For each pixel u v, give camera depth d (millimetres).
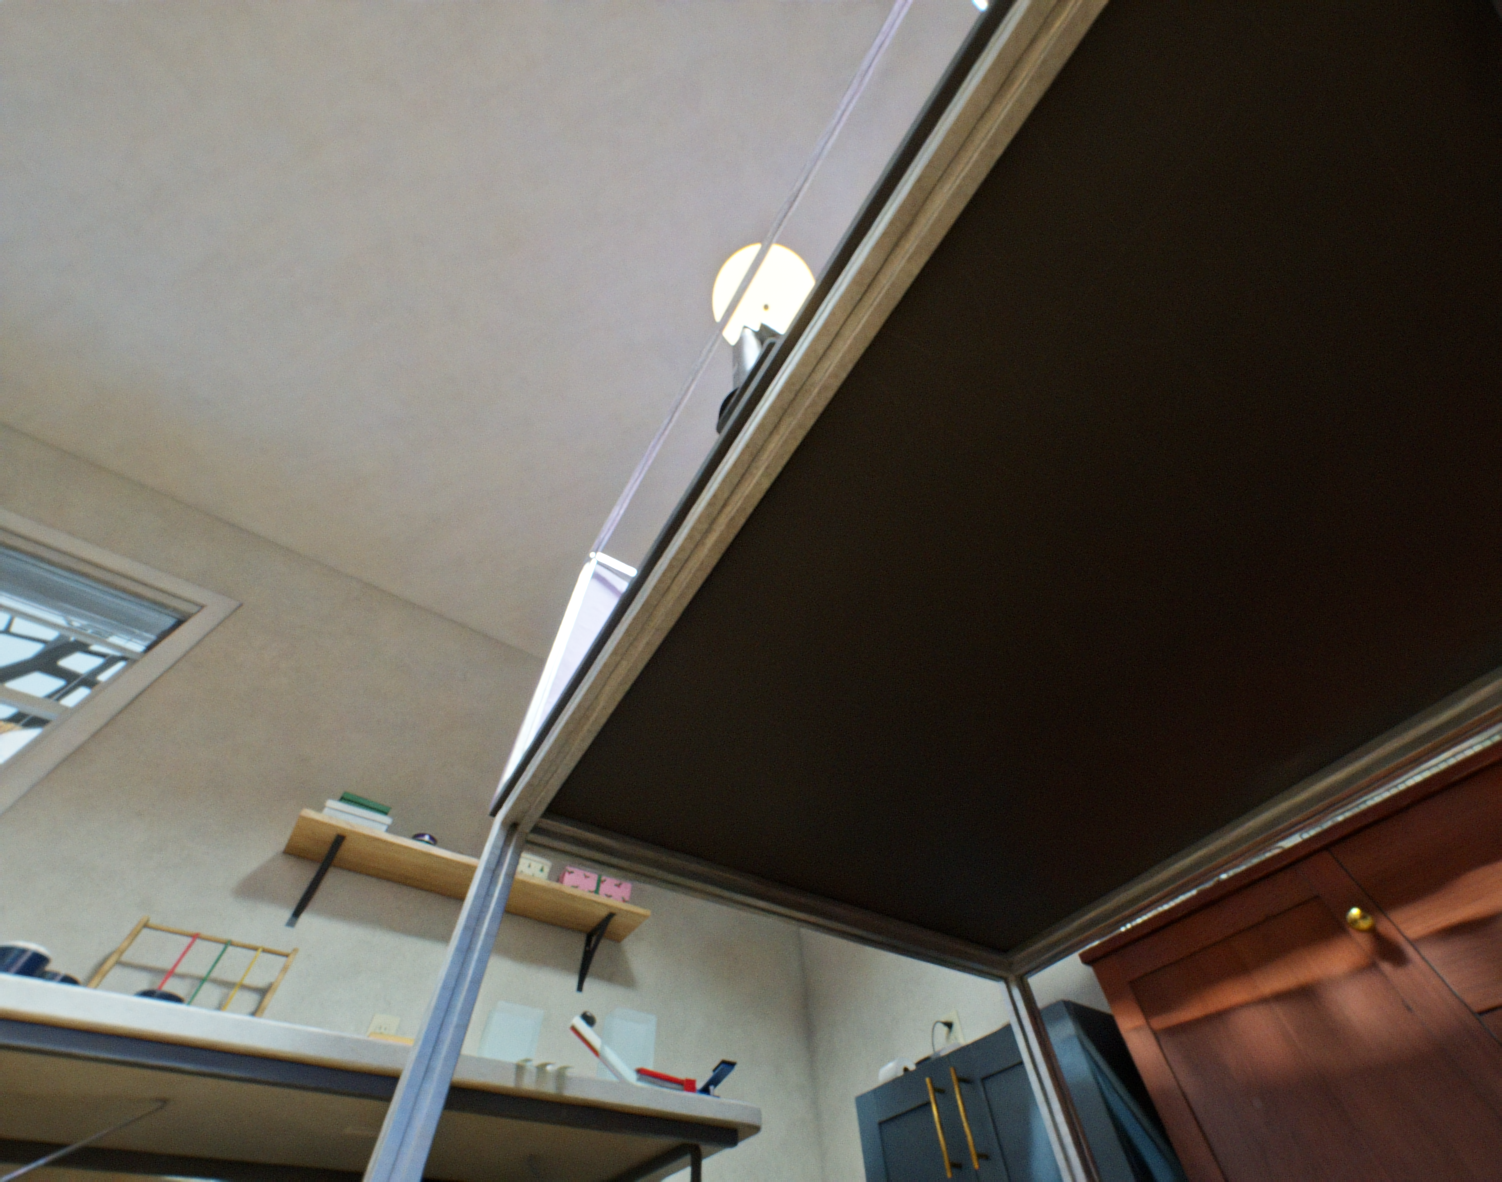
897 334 526
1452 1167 787
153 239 1887
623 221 1920
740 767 852
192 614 2128
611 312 2071
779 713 792
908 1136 1392
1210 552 676
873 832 960
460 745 2375
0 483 2039
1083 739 852
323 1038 1022
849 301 470
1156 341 540
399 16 1625
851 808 920
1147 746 868
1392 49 430
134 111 1711
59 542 2015
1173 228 489
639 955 2217
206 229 1879
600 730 795
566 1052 1869
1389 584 716
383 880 1898
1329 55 430
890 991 2182
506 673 2759
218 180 1810
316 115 1735
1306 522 659
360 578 2637
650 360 2168
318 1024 1582
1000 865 1035
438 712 2418
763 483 556
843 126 1808
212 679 2008
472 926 725
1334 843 1025
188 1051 937
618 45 1680
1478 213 493
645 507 2505
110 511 2195
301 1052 995
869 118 1800
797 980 2544
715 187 1880
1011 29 383
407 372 2152
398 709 2325
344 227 1893
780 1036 2325
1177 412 579
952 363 542
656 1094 1260
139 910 1532
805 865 1005
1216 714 835
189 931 1500
